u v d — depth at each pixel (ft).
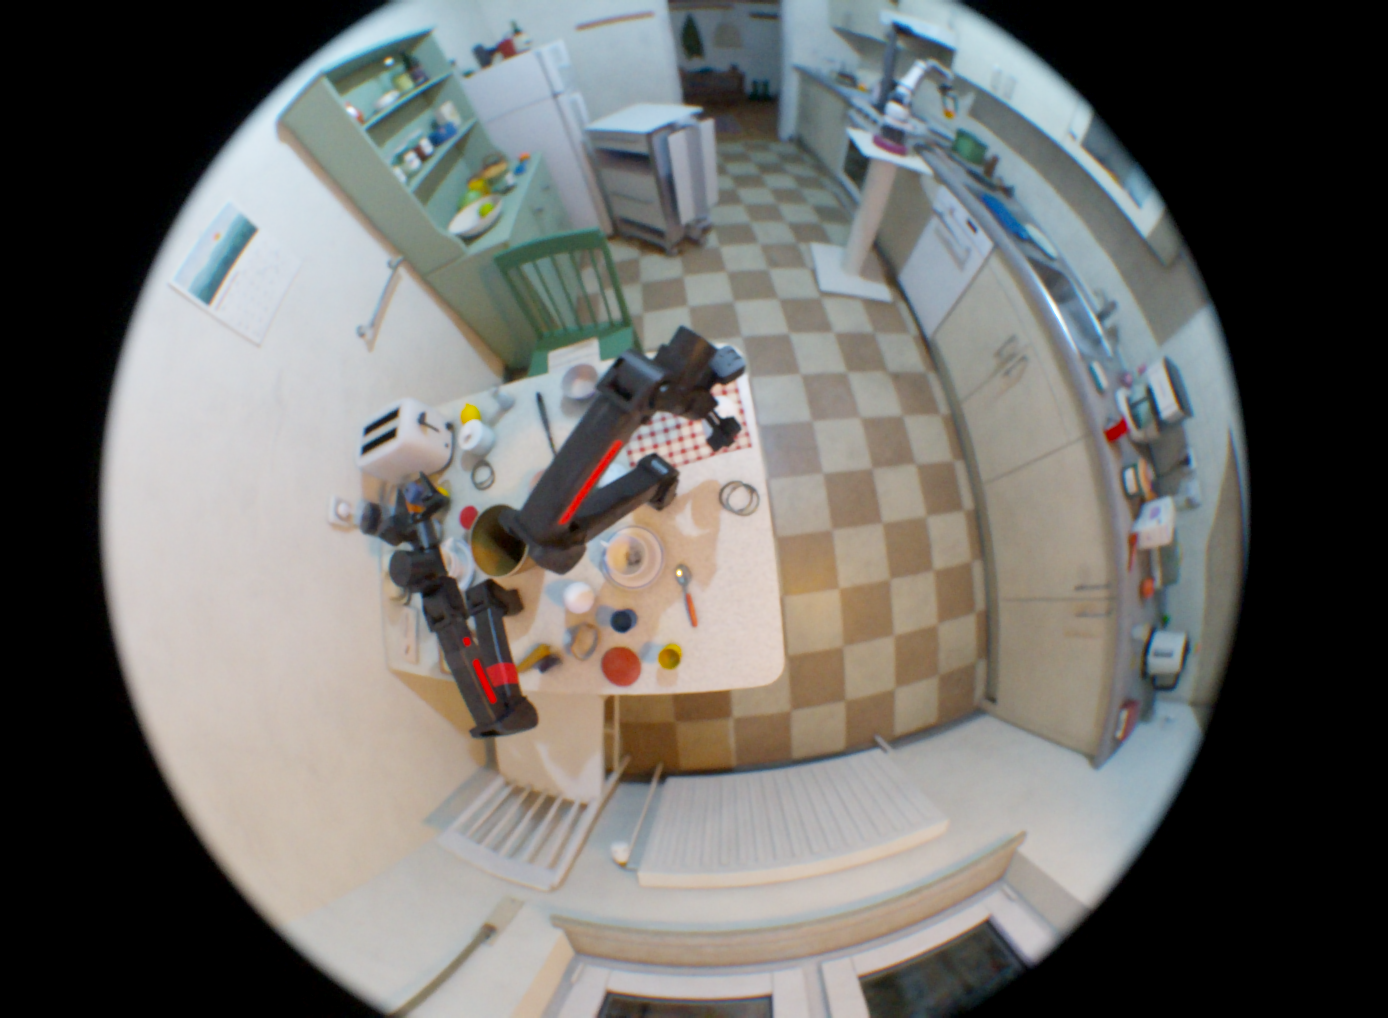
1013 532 3.411
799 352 5.305
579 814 3.322
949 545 4.453
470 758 3.454
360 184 1.556
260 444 1.432
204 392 0.746
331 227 1.607
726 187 6.386
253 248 0.754
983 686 3.911
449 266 3.251
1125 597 1.319
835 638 4.473
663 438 2.665
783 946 1.169
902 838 1.781
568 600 2.248
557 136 3.626
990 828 1.452
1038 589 2.865
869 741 4.085
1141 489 1.217
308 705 1.545
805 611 4.601
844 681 4.336
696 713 4.516
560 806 3.472
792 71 4.113
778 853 2.100
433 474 2.874
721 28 4.318
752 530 2.464
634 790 3.973
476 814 2.953
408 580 1.542
